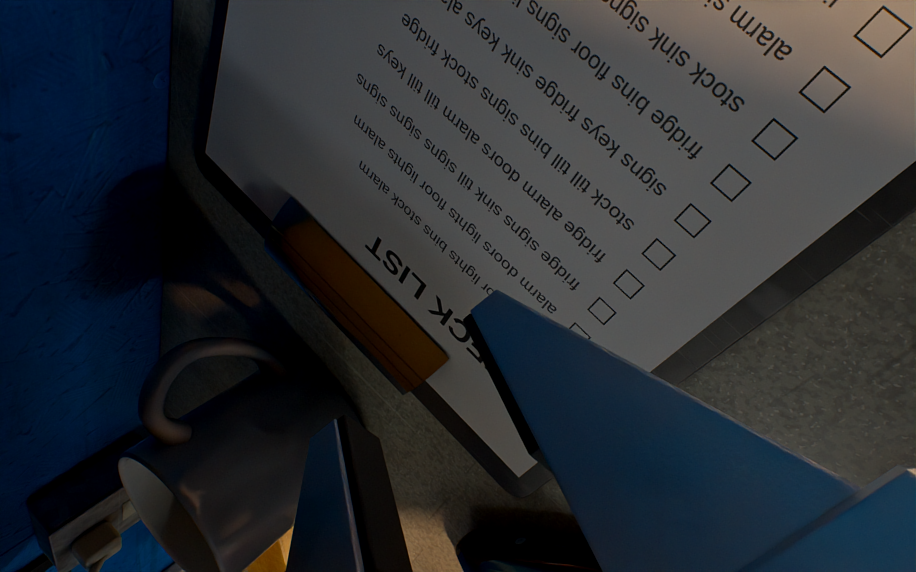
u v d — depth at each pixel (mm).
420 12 217
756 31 161
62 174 326
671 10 171
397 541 104
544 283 237
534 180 220
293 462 334
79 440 513
